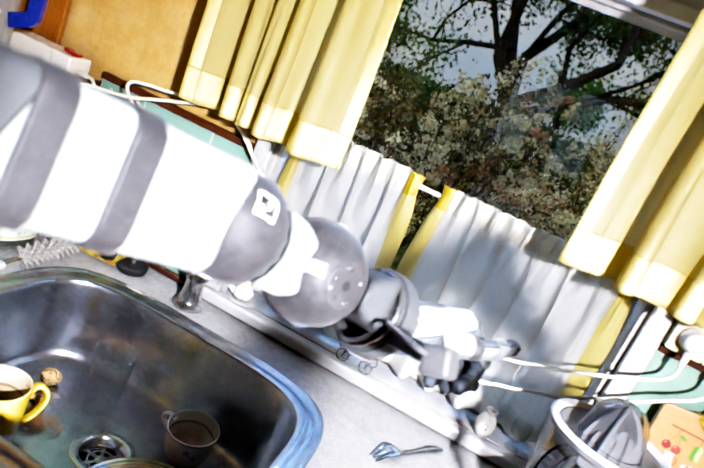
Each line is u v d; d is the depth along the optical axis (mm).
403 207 1002
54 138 217
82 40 1132
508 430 1015
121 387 1009
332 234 359
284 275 337
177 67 1079
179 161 262
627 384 906
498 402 1001
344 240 361
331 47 865
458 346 445
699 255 784
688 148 802
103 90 1015
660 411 879
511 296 984
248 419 956
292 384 960
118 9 1099
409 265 1012
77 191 231
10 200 212
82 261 1060
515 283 982
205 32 945
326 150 934
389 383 1044
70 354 1020
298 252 340
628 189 807
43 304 965
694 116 789
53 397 932
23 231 1004
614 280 860
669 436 877
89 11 1118
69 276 991
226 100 956
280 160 1067
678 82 754
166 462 902
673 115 772
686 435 871
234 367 963
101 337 1021
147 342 1005
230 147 1062
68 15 1133
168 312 1014
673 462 877
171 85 1088
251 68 951
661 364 894
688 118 784
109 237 246
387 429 952
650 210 829
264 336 1071
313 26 897
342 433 894
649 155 792
